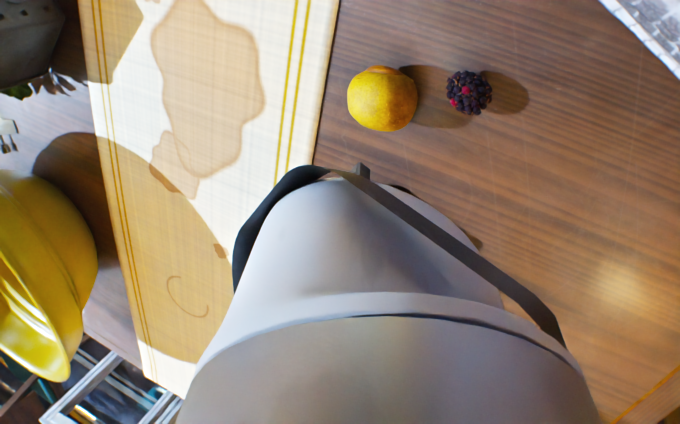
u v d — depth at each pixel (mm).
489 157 255
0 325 531
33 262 366
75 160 437
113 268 522
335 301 58
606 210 240
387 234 84
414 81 250
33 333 534
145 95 343
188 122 339
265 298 68
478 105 223
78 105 388
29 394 2088
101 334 660
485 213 275
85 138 410
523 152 245
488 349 51
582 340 293
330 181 101
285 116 298
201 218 394
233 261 110
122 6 305
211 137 337
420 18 229
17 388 4176
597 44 199
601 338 285
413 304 56
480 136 251
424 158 274
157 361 611
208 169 357
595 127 220
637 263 247
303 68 273
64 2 328
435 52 236
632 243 243
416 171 281
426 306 56
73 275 436
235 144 331
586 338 291
